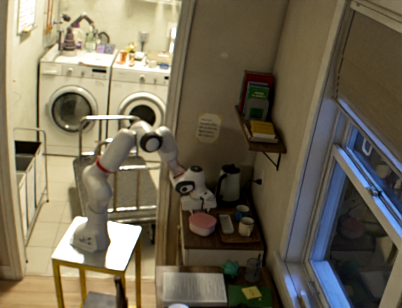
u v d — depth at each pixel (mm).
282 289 2262
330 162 2012
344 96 1777
